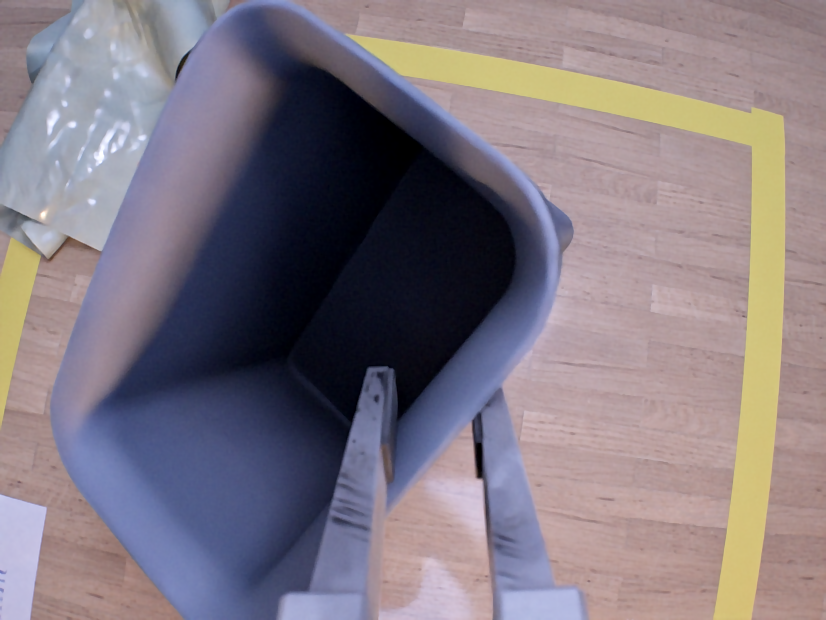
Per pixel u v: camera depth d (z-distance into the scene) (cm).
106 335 23.1
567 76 51.8
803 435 46.2
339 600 11.9
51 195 44.9
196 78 18.1
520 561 12.7
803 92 52.5
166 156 19.4
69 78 44.3
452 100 51.0
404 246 31.0
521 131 50.6
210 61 17.9
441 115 14.6
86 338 22.9
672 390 46.7
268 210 23.9
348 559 13.1
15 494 43.8
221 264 24.3
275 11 16.3
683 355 47.2
